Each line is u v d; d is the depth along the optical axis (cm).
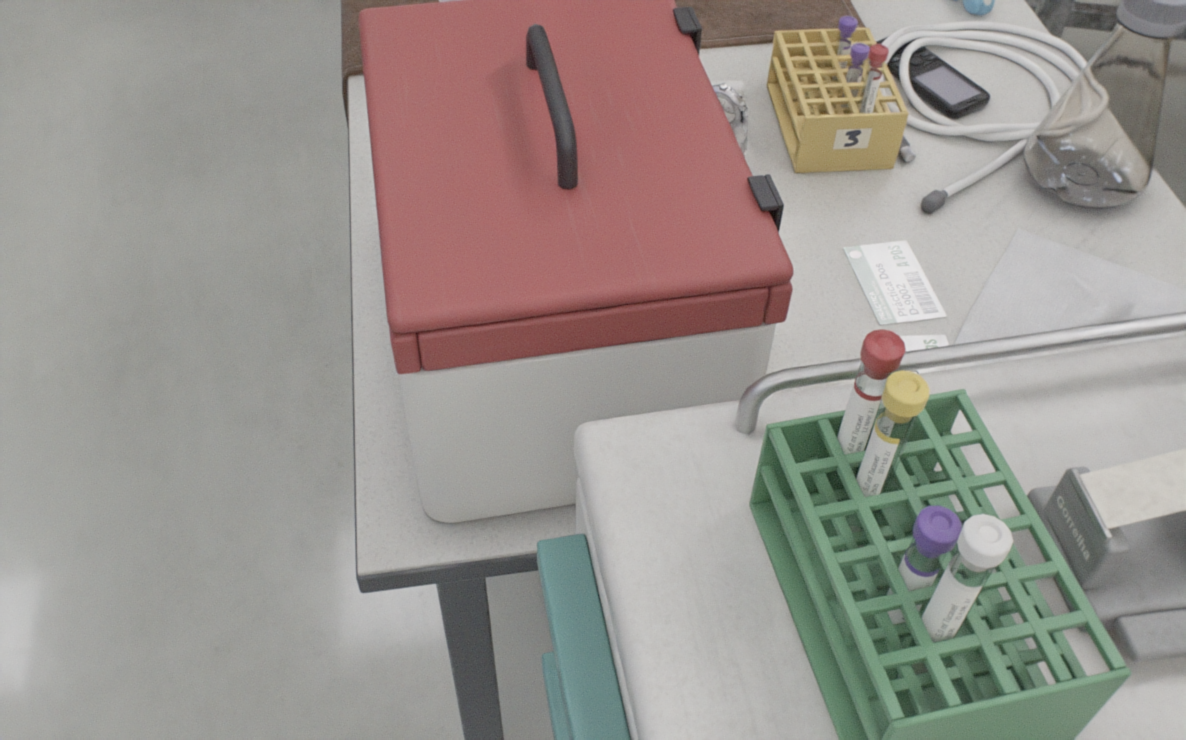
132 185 206.4
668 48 71.5
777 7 110.3
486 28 72.7
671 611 44.7
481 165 63.3
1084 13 230.9
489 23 73.2
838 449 43.0
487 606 81.8
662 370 62.2
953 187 91.2
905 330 81.8
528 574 152.8
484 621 83.3
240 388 174.2
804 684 42.7
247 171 209.6
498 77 69.1
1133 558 44.8
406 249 58.6
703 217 60.6
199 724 138.0
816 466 42.5
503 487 67.7
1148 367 53.8
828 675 42.5
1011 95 101.7
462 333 56.8
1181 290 84.9
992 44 107.3
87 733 137.0
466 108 66.9
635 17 73.9
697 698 42.2
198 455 165.4
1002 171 94.4
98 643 145.0
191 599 149.5
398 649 145.1
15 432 167.8
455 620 82.4
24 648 144.4
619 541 46.8
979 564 34.2
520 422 63.2
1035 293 84.2
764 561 46.3
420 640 146.0
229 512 158.8
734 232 59.8
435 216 60.3
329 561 153.7
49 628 146.4
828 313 82.9
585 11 74.3
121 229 198.3
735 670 43.0
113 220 199.8
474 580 78.5
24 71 230.0
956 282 85.3
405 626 147.3
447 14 73.8
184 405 171.7
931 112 98.6
